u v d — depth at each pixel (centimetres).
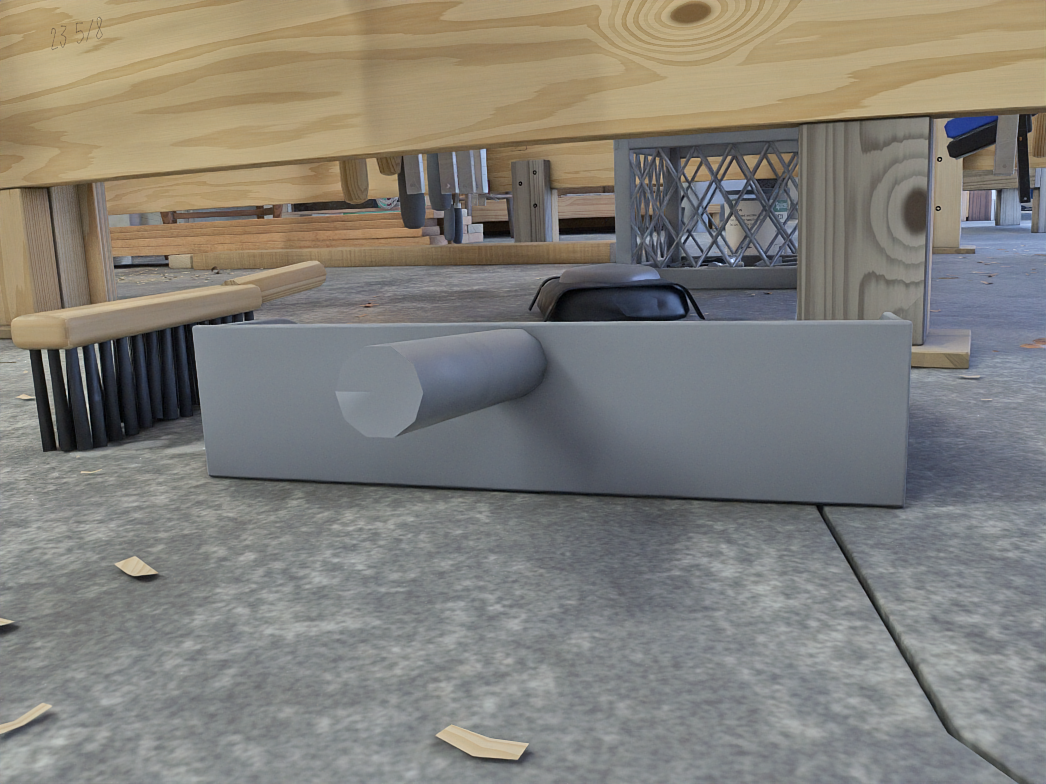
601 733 20.7
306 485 41.2
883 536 32.0
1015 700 21.0
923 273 64.2
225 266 249.3
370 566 31.3
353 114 81.6
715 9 66.5
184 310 55.7
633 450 37.0
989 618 25.3
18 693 23.3
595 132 72.3
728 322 35.0
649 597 27.9
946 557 29.8
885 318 38.9
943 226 191.0
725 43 66.7
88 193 109.7
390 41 78.6
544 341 37.1
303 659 24.8
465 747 20.0
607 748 20.1
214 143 89.1
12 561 32.9
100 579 30.9
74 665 24.8
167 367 55.2
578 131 72.9
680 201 159.1
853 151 64.6
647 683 22.8
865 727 20.3
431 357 26.4
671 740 20.2
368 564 31.5
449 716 21.6
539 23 72.5
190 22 87.6
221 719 21.8
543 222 230.3
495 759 19.8
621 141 129.0
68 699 22.9
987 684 21.8
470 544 33.0
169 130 91.3
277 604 28.4
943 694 21.5
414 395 25.0
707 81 67.8
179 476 43.5
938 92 61.3
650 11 68.6
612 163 223.6
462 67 76.1
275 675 23.9
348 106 81.6
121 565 31.5
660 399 36.2
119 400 54.8
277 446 41.5
